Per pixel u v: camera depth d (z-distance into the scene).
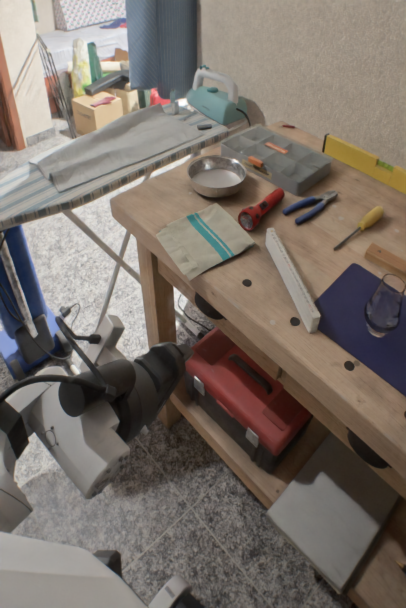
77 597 0.058
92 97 3.212
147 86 1.460
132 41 1.355
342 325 0.692
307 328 0.684
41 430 0.387
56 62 3.514
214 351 1.242
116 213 0.971
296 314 0.712
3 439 0.356
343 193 0.987
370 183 1.025
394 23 0.894
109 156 1.122
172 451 1.477
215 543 1.252
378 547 1.004
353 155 1.064
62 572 0.062
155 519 1.306
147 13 1.297
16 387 0.346
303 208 0.937
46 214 1.007
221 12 1.299
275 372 0.816
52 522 1.288
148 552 1.232
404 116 0.980
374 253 0.798
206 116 1.387
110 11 4.192
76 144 1.169
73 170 1.070
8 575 0.054
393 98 0.983
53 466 1.426
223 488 1.380
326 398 0.629
